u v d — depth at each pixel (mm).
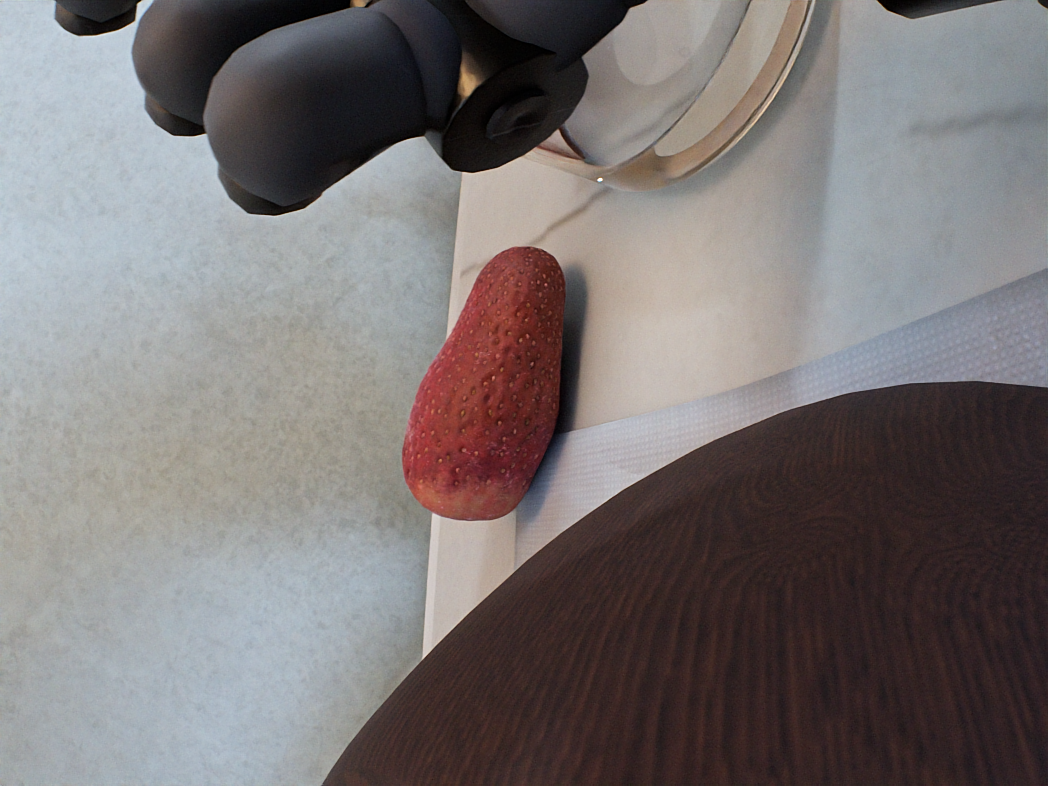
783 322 105
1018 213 73
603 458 137
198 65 52
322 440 212
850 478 62
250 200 51
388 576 215
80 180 190
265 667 196
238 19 52
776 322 106
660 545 68
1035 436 56
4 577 169
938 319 81
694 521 69
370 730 77
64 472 180
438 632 190
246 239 210
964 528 50
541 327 144
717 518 67
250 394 205
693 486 77
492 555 170
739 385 111
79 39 193
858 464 63
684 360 123
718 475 76
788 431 79
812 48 105
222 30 51
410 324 228
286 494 206
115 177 195
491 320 143
